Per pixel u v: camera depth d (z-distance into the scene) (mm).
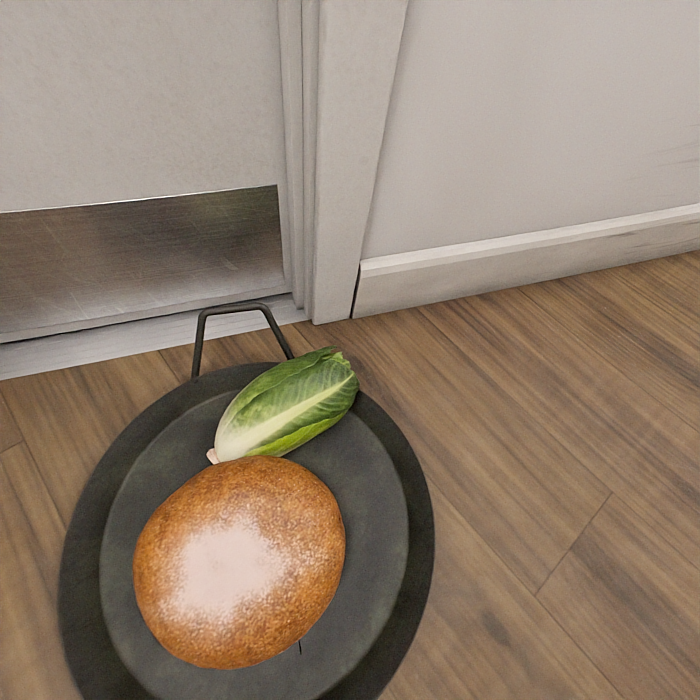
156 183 375
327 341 565
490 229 517
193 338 546
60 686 355
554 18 303
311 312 566
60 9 257
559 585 433
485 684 383
